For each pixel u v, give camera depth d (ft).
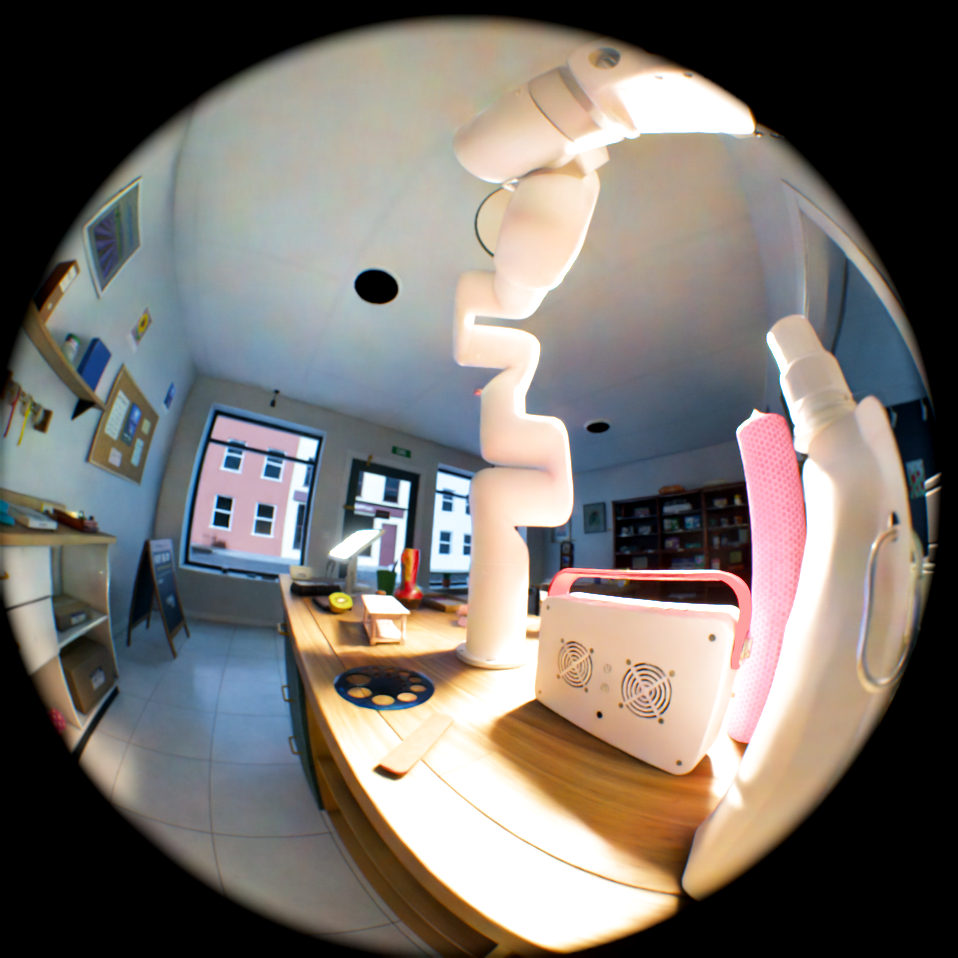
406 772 0.410
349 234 3.510
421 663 1.160
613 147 1.527
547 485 1.388
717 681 0.323
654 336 5.409
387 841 0.238
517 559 1.321
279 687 4.327
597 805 0.280
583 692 0.646
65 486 1.251
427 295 5.203
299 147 1.486
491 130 0.289
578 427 10.994
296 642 1.137
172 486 6.225
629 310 4.855
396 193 2.797
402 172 2.406
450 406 10.174
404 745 0.510
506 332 1.554
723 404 7.278
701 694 0.342
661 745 0.364
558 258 0.607
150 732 1.112
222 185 1.513
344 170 2.183
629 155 1.565
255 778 1.621
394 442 12.329
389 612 1.375
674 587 10.926
